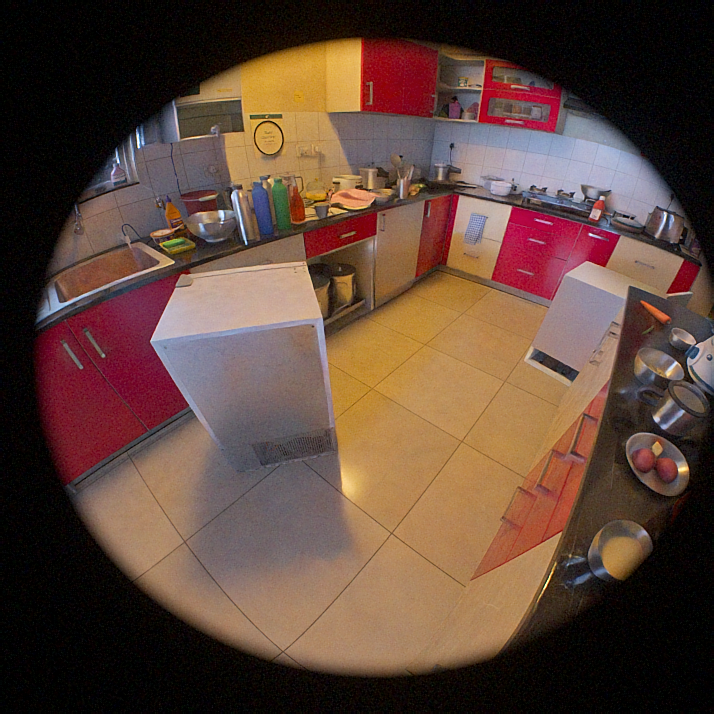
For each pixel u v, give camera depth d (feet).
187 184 4.879
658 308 3.314
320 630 2.899
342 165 7.334
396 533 3.822
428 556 3.598
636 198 6.922
